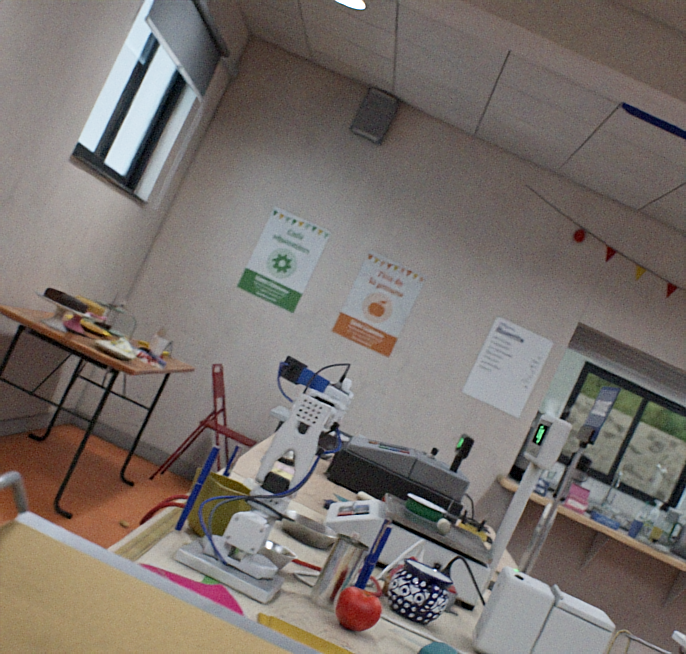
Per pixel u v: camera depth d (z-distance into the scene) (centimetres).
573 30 464.4
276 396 812.3
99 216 663.2
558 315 807.2
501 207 810.9
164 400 815.0
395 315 810.7
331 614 172.2
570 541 802.0
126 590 60.1
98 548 68.1
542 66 591.4
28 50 462.1
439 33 617.2
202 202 818.4
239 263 816.1
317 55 794.4
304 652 67.3
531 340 806.8
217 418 745.8
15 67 457.5
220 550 165.2
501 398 806.3
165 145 749.8
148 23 574.2
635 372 830.8
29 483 587.9
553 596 190.5
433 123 814.4
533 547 273.6
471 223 811.3
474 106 735.0
